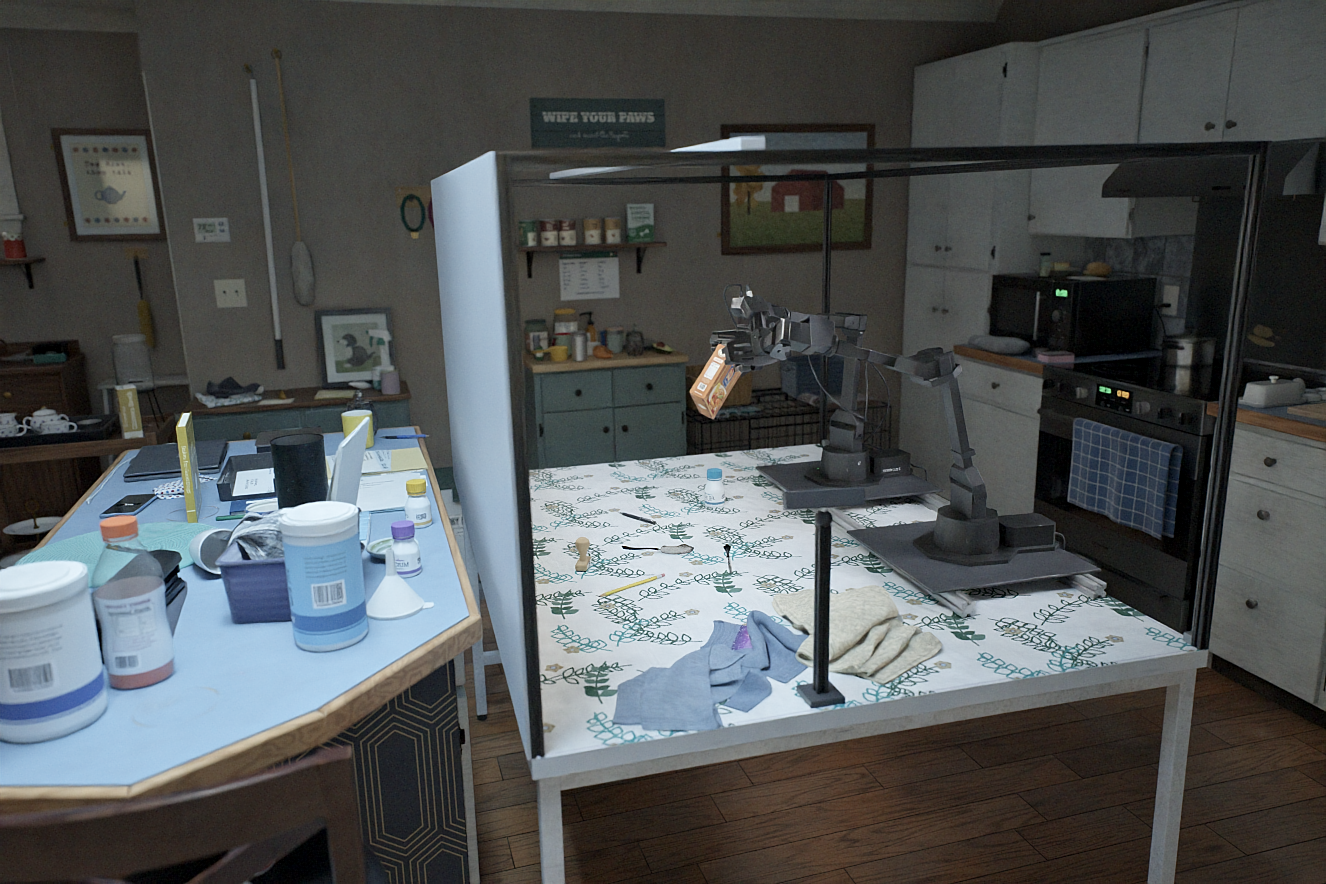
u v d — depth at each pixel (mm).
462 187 1684
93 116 4723
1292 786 2665
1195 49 3400
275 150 4079
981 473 4269
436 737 1774
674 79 4495
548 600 2001
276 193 4115
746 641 1785
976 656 1721
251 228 4117
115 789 1148
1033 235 4335
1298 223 3433
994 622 1854
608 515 2530
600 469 2965
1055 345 3954
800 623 1823
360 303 4309
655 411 4343
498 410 1412
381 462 2521
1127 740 2891
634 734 1494
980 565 2036
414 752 1768
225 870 1071
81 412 4811
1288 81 3087
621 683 1629
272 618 1587
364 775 1749
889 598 1873
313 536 1435
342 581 1467
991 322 4336
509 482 1348
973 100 4350
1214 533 1678
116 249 4873
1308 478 2800
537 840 2495
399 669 1431
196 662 1460
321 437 1998
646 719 1517
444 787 1800
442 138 4258
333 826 1097
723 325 4833
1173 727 1776
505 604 1571
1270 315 3565
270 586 1570
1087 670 1673
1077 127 3961
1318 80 2995
